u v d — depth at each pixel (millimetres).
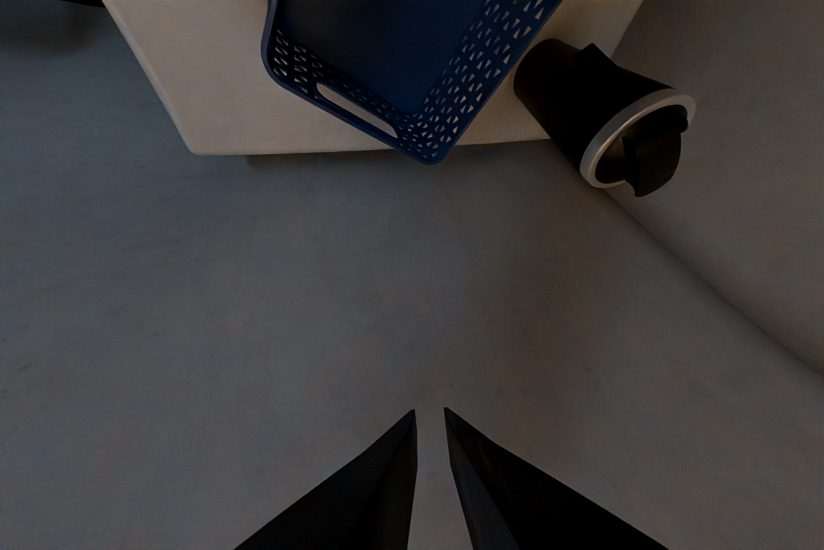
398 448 89
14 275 345
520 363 337
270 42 268
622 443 299
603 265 446
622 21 408
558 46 376
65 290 339
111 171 460
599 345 362
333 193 486
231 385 294
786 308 382
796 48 356
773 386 355
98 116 539
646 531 262
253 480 252
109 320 323
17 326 313
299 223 436
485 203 509
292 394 294
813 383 363
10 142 472
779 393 351
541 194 541
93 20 760
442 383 315
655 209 491
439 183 532
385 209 475
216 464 257
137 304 336
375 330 344
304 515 62
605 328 378
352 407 292
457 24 349
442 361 329
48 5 767
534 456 283
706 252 439
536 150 635
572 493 61
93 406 276
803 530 279
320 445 270
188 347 312
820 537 278
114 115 547
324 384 302
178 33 305
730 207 410
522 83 404
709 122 419
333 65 347
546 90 363
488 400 309
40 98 547
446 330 353
